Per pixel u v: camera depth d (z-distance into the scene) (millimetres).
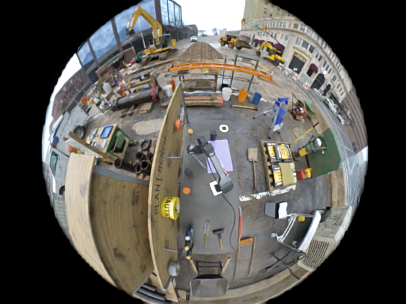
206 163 1083
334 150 831
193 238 736
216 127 1289
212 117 2480
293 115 2802
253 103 2811
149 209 333
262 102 2892
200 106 2669
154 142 1977
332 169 864
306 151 1555
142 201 507
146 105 2645
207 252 655
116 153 1729
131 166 1430
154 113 2601
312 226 525
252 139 2210
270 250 1042
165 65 5877
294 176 1580
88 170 166
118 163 1225
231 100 2779
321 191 1439
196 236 747
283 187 1585
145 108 2580
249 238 1285
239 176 1851
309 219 1160
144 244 365
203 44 4872
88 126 2753
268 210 1411
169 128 611
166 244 384
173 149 711
